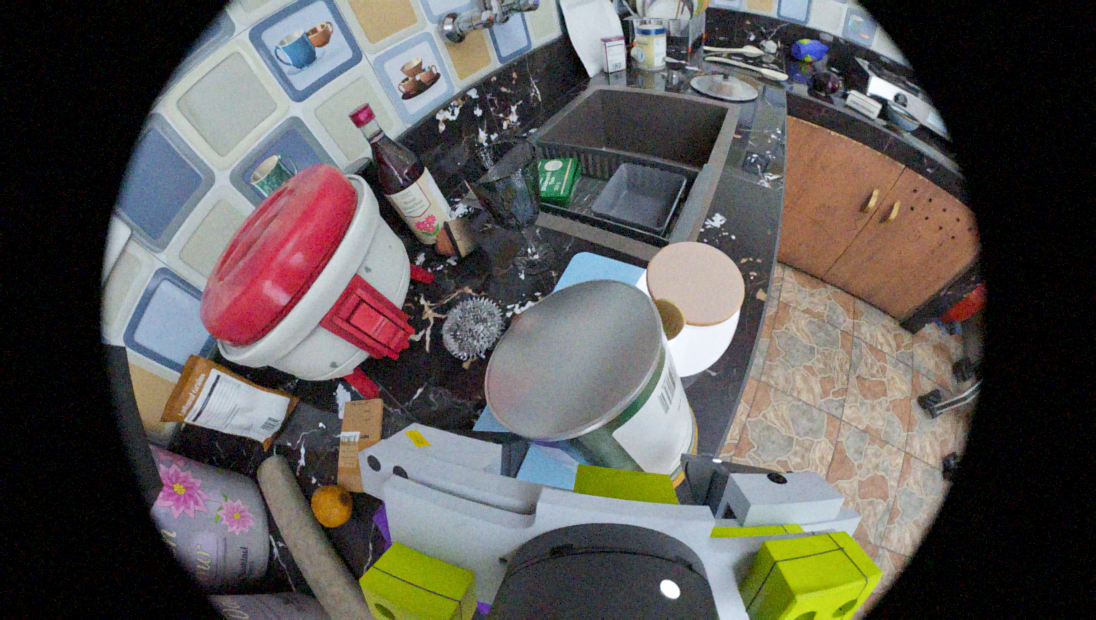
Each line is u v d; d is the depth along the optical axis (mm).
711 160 452
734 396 271
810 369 881
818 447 744
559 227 440
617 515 58
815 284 1030
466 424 322
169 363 242
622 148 832
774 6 630
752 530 67
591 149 529
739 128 492
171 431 248
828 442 738
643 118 703
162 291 217
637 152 812
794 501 67
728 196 404
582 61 769
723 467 109
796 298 1027
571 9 622
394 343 291
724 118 568
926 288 617
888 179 526
